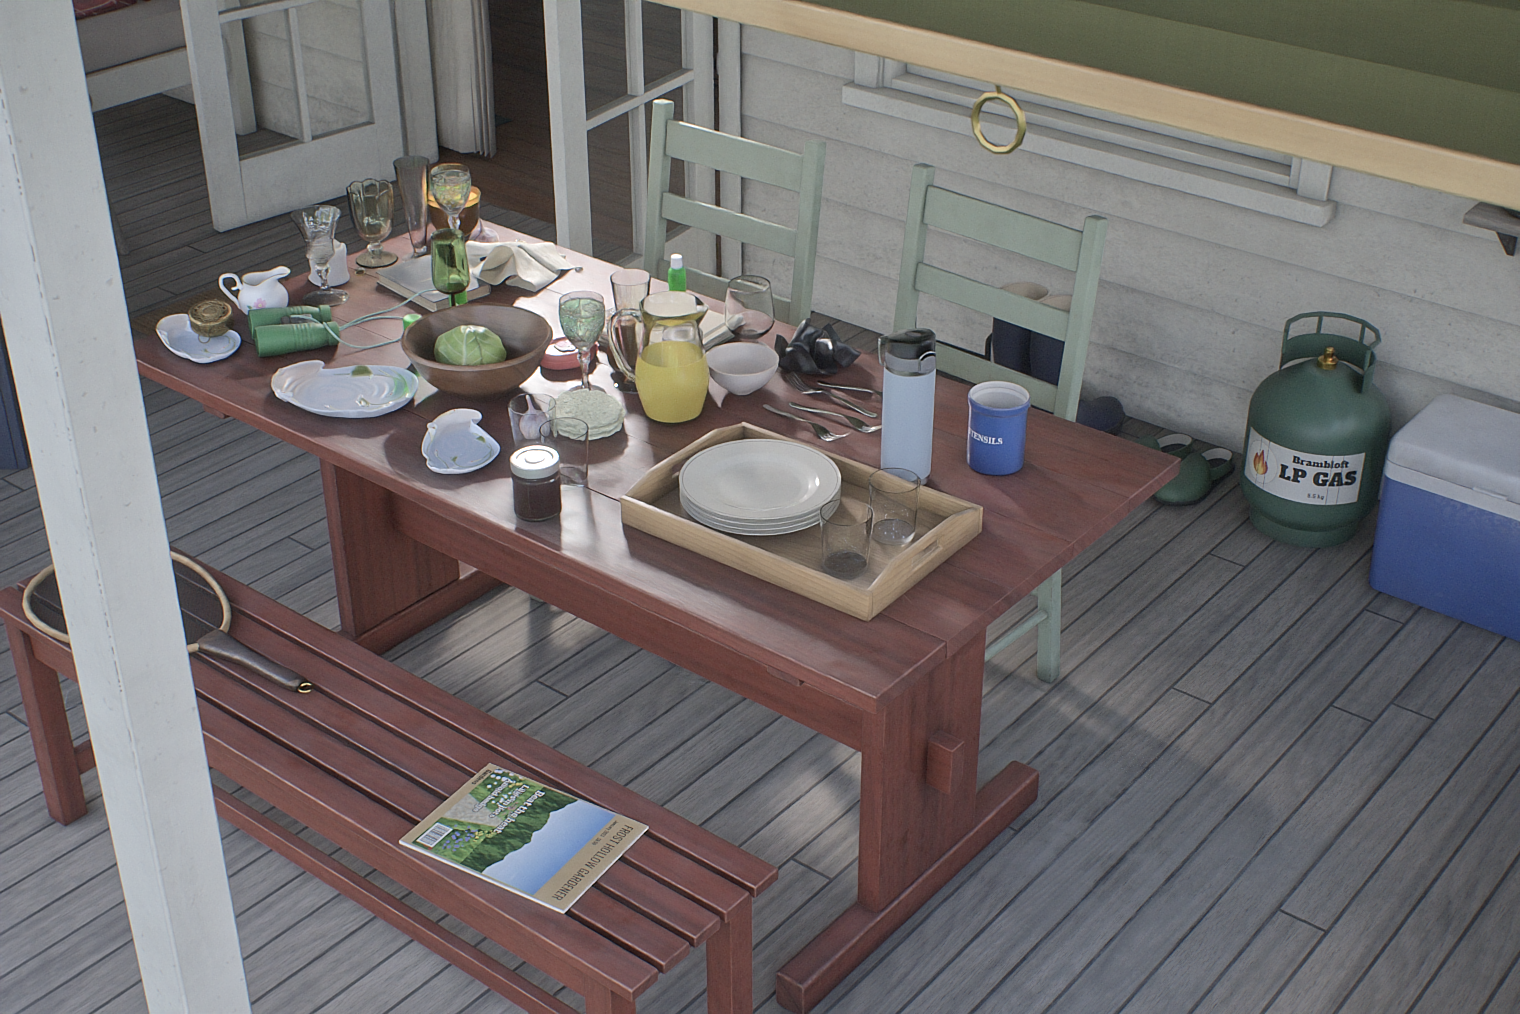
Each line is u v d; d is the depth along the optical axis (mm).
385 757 2968
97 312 2133
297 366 3424
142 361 3475
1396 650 4037
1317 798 3617
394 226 5979
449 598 4103
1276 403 4277
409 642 4037
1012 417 3086
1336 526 4335
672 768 3681
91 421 2171
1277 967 3234
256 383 3402
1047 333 3603
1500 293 4200
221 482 4608
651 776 3660
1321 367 4282
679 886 2723
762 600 2816
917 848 3277
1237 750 3741
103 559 2244
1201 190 4493
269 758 2964
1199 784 3651
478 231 3899
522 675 3939
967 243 5057
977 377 3734
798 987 3096
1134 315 4814
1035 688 3912
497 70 7303
